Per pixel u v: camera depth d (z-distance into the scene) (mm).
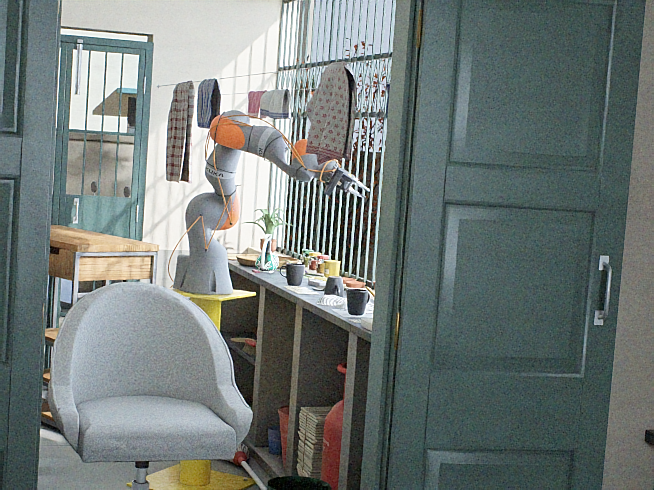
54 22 2942
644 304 3589
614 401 3592
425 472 3349
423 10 3244
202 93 6178
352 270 12597
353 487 4874
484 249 3312
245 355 6483
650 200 3560
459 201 3285
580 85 3320
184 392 4602
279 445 6081
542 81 3299
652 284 3590
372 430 3426
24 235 2967
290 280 5890
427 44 3225
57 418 4086
